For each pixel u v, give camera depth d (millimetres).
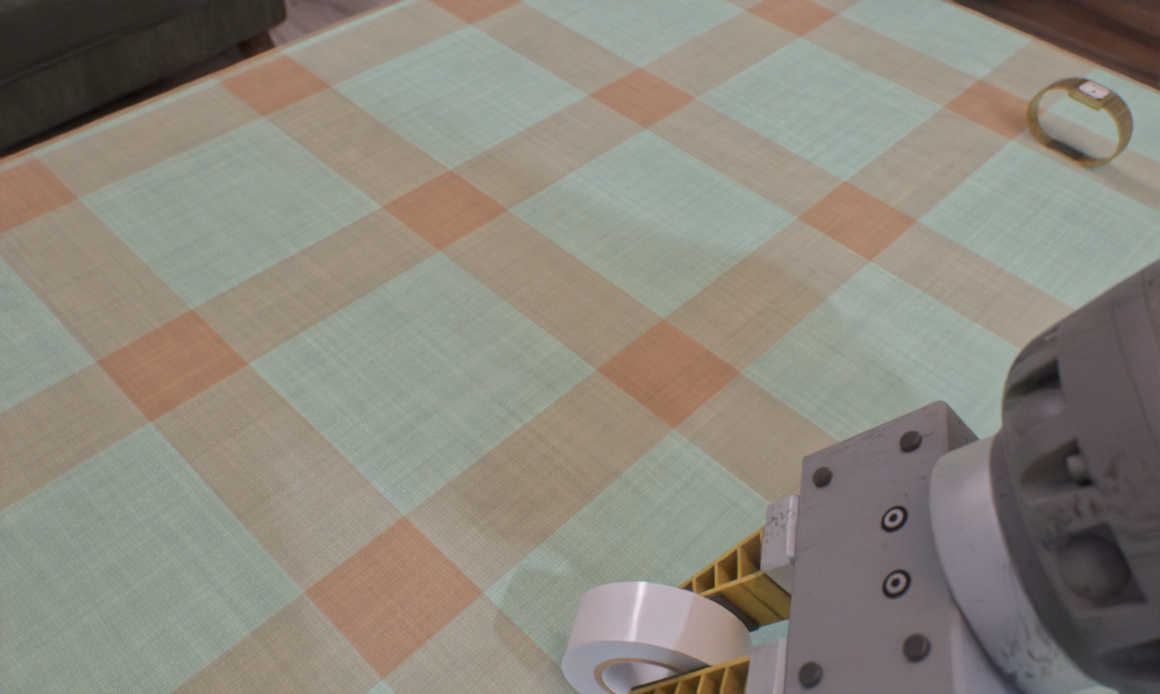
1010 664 206
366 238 459
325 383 398
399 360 409
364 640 324
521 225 472
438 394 397
